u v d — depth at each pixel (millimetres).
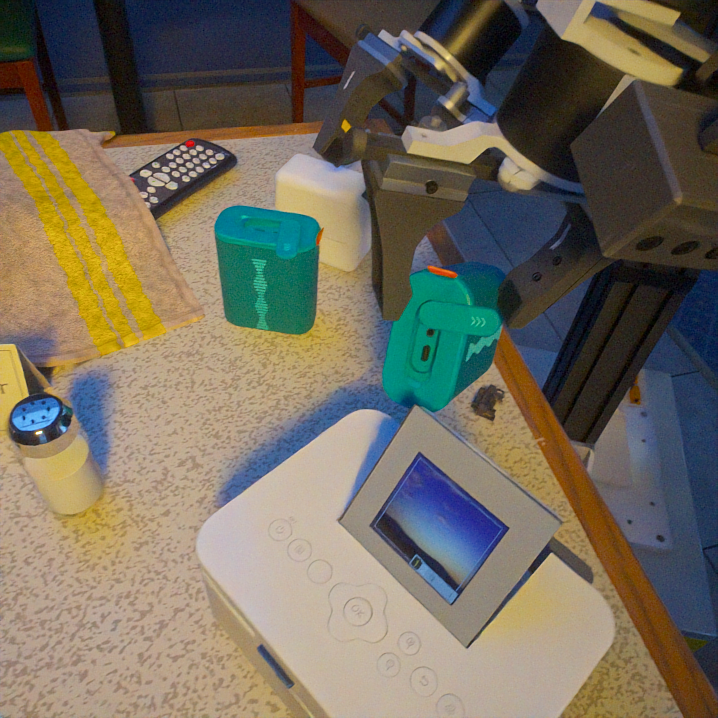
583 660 292
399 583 309
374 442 363
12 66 1449
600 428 690
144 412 457
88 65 2376
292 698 312
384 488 317
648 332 591
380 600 303
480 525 291
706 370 1563
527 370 510
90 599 368
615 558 408
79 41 2501
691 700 355
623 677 361
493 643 294
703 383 1538
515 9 415
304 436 453
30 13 1540
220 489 421
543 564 321
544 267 347
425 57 427
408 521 310
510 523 284
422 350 345
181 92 2292
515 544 283
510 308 360
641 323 576
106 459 429
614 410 666
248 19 2755
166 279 543
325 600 301
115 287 531
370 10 1657
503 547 286
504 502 286
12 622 357
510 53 2716
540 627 300
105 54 1662
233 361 494
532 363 894
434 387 339
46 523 397
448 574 299
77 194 584
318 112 2268
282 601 300
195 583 379
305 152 698
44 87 1865
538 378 876
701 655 1113
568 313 1668
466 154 267
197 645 356
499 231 1881
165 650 353
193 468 429
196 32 2631
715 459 1392
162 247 561
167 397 467
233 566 309
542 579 316
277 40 2636
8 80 1468
